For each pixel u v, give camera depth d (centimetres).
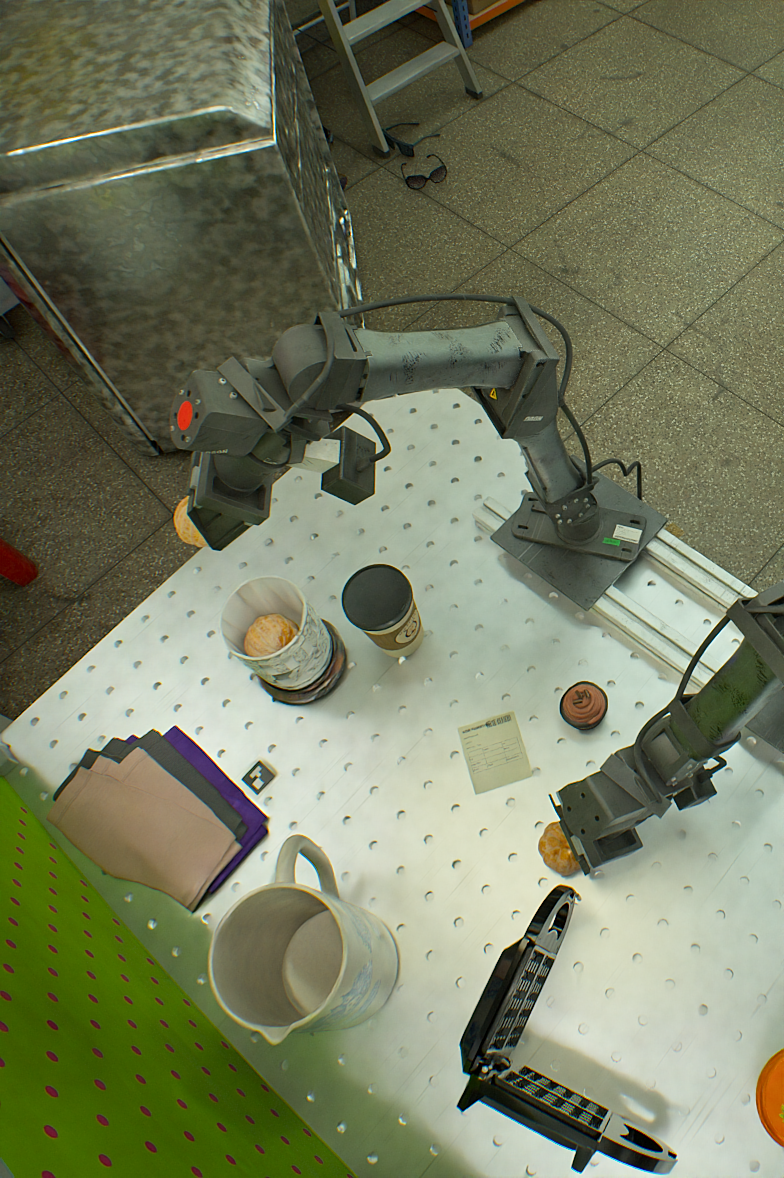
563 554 133.3
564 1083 99.6
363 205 279.8
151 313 185.5
